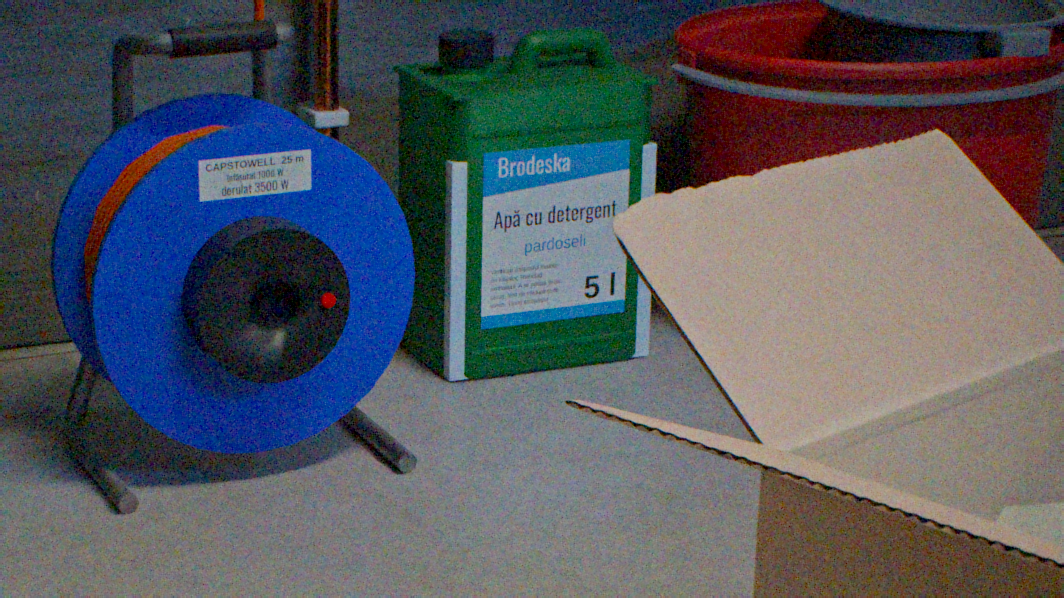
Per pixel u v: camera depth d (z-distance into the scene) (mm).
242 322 1869
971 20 2335
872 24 2187
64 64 2179
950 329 1288
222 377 1921
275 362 1891
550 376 2195
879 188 1336
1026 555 915
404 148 2187
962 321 1297
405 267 1946
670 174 2441
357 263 1930
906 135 2138
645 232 1218
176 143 1926
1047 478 1348
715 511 1917
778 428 1186
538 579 1801
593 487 1961
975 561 1097
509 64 2164
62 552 1843
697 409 2122
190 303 1870
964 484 1292
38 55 2168
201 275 1856
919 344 1269
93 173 1938
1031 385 1310
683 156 2439
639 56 2383
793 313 1238
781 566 1180
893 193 1339
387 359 1968
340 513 1911
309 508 1920
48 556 1836
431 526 1889
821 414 1205
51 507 1921
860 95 2104
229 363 1877
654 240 1219
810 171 1316
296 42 2251
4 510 1915
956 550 1103
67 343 2275
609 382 2182
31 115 2185
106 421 2091
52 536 1870
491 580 1799
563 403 2133
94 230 1938
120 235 1851
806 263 1266
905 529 1121
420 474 1984
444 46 2126
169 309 1886
